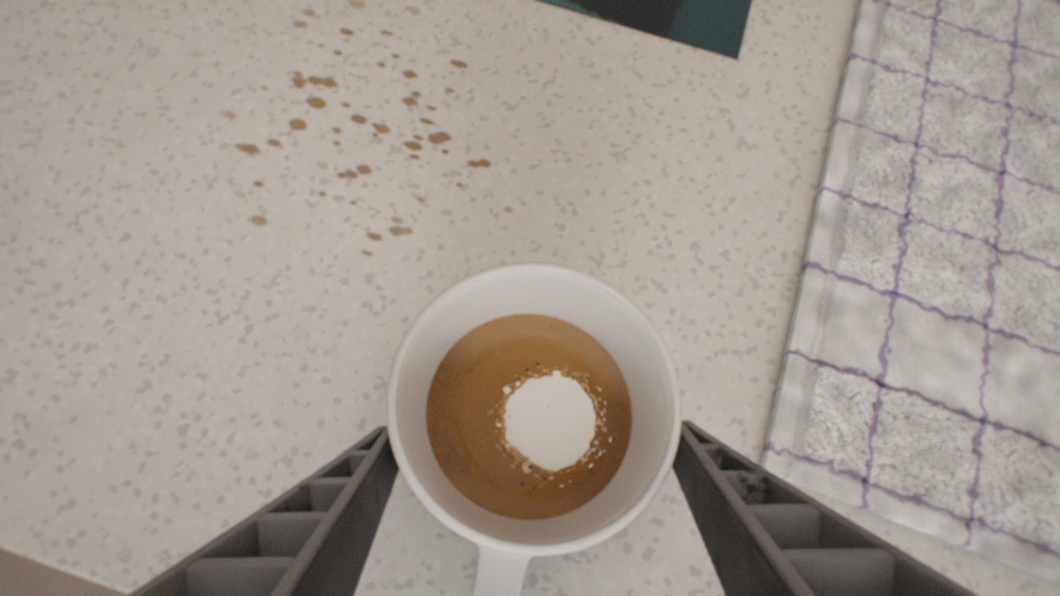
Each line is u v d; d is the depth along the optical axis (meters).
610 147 0.234
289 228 0.214
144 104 0.228
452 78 0.240
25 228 0.208
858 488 0.191
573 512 0.143
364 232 0.215
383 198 0.220
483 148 0.230
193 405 0.192
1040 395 0.205
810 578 0.090
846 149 0.235
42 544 0.176
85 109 0.226
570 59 0.247
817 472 0.192
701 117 0.241
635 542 0.186
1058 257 0.224
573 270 0.147
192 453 0.187
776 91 0.248
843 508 0.193
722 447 0.133
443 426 0.149
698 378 0.204
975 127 0.242
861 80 0.247
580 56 0.248
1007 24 0.262
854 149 0.235
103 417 0.189
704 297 0.215
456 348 0.156
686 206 0.227
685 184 0.230
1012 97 0.249
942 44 0.256
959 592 0.080
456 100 0.237
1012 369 0.208
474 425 0.150
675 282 0.216
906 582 0.088
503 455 0.148
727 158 0.235
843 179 0.230
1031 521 0.191
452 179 0.225
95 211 0.212
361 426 0.192
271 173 0.221
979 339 0.211
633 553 0.184
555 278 0.149
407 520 0.184
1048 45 0.260
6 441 0.185
